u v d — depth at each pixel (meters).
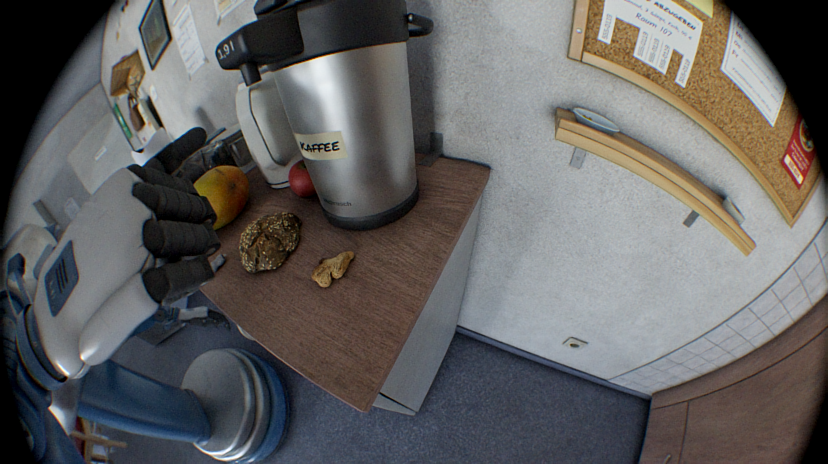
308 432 0.935
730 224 0.133
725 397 0.315
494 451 0.866
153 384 0.514
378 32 0.131
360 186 0.275
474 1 0.169
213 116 0.556
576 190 0.376
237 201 0.346
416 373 0.498
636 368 0.718
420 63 0.298
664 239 0.326
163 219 0.097
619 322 0.588
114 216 0.057
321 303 0.280
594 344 0.743
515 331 0.934
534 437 0.877
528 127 0.327
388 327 0.260
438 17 0.211
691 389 0.527
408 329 0.265
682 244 0.301
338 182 0.267
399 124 0.235
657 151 0.222
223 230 0.379
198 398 0.737
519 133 0.344
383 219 0.328
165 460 0.713
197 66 0.338
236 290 0.299
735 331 0.285
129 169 0.064
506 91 0.290
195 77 0.383
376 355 0.245
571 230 0.454
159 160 0.097
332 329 0.262
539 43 0.195
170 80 0.383
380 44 0.145
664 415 0.629
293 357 0.245
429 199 0.368
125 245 0.063
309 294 0.288
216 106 0.507
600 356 0.785
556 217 0.449
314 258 0.318
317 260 0.316
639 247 0.380
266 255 0.299
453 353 1.117
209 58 0.316
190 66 0.333
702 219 0.233
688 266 0.320
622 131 0.239
